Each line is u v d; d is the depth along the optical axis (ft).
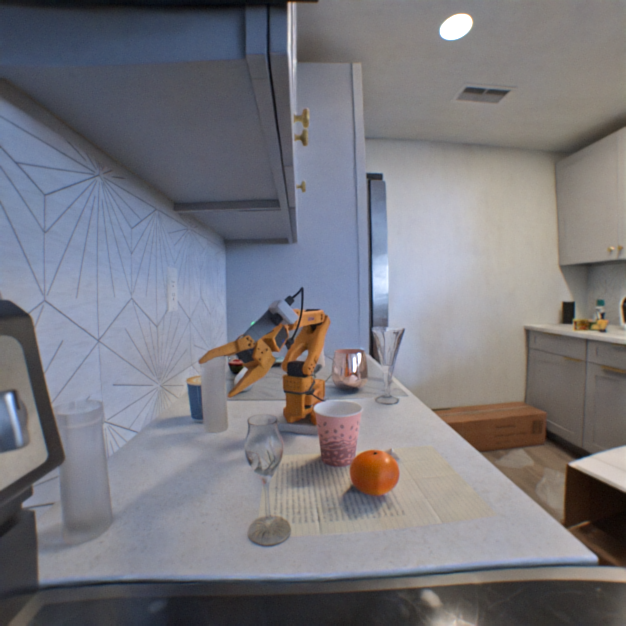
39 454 0.817
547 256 8.636
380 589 0.904
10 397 0.662
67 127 1.403
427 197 8.491
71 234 1.446
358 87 4.901
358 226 4.947
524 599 0.860
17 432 0.661
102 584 0.943
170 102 1.271
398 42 4.857
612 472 3.671
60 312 1.377
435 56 5.149
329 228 4.947
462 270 8.560
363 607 0.846
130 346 2.032
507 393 8.677
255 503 1.359
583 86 5.802
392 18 4.378
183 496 1.387
